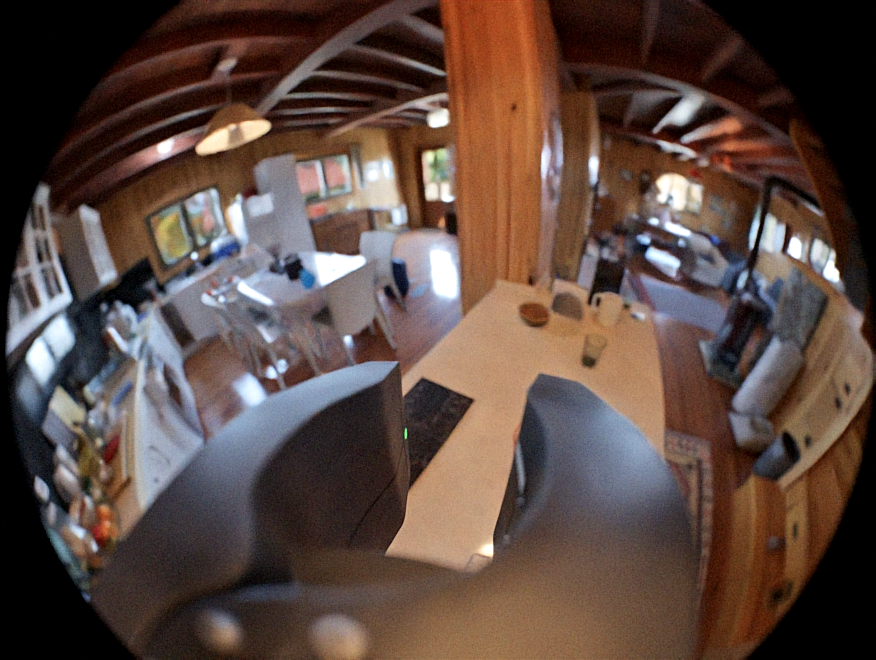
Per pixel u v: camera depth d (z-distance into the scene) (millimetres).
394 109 2530
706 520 724
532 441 50
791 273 697
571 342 728
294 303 1453
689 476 983
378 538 74
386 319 2225
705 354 1723
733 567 375
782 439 603
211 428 1558
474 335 790
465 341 770
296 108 1816
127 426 473
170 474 607
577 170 2248
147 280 1879
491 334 788
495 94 576
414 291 3059
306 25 526
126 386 675
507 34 386
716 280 2640
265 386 1941
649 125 2338
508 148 692
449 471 457
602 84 1354
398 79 1739
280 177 2737
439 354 731
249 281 2031
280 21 392
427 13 651
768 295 2052
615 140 4202
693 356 1782
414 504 408
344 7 450
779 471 498
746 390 1086
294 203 3120
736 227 3188
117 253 1314
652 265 3692
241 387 1942
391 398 78
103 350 925
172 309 2352
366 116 2704
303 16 442
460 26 413
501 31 385
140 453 447
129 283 1621
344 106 2276
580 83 1517
